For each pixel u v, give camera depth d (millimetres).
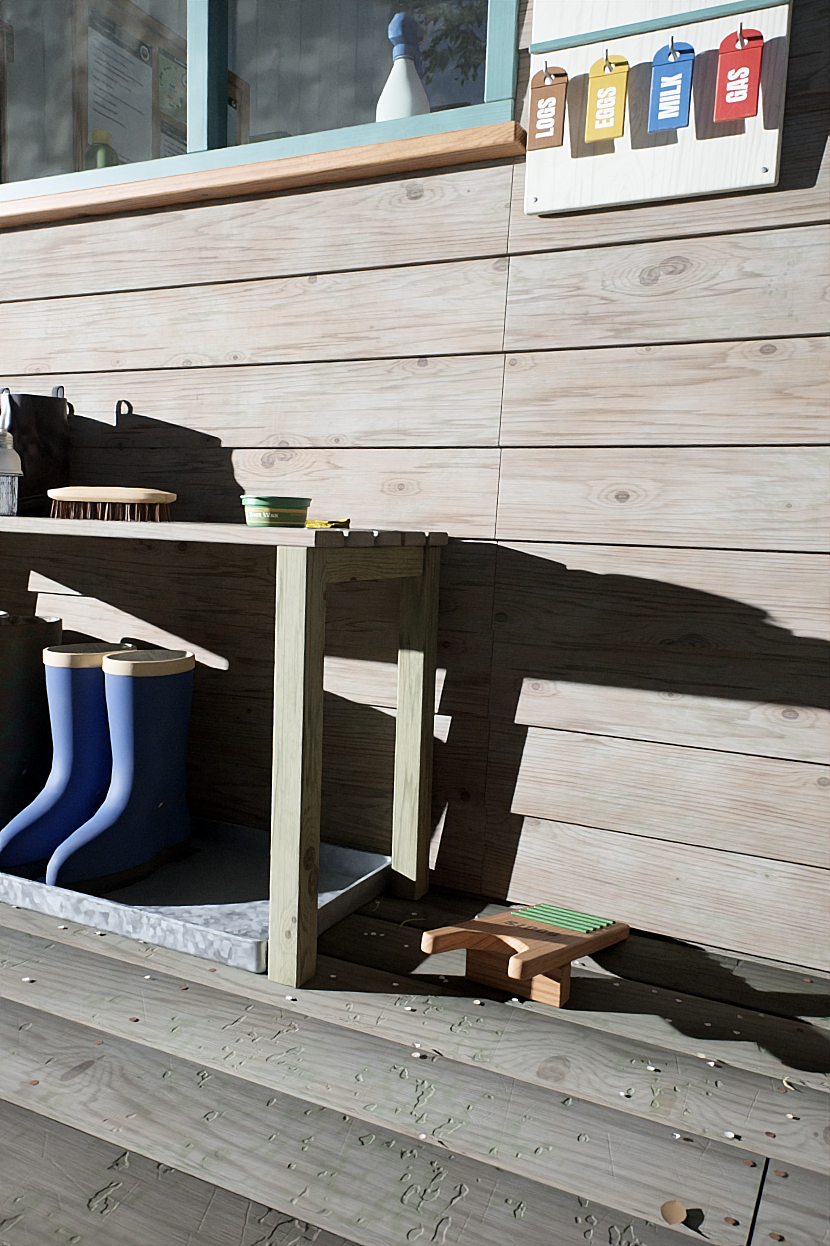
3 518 1230
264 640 1496
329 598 1434
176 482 1549
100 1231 715
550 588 1284
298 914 1072
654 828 1241
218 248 1479
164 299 1537
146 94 2441
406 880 1342
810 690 1152
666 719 1226
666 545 1209
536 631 1292
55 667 1412
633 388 1218
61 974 1101
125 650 1456
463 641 1349
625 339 1213
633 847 1262
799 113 1118
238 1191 767
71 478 1648
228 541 1078
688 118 1119
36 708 1525
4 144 2037
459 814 1371
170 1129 831
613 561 1247
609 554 1249
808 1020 1057
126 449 1595
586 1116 869
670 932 1241
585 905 1290
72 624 1671
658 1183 786
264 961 1110
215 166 1462
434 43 17225
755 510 1162
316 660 1064
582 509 1255
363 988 1087
